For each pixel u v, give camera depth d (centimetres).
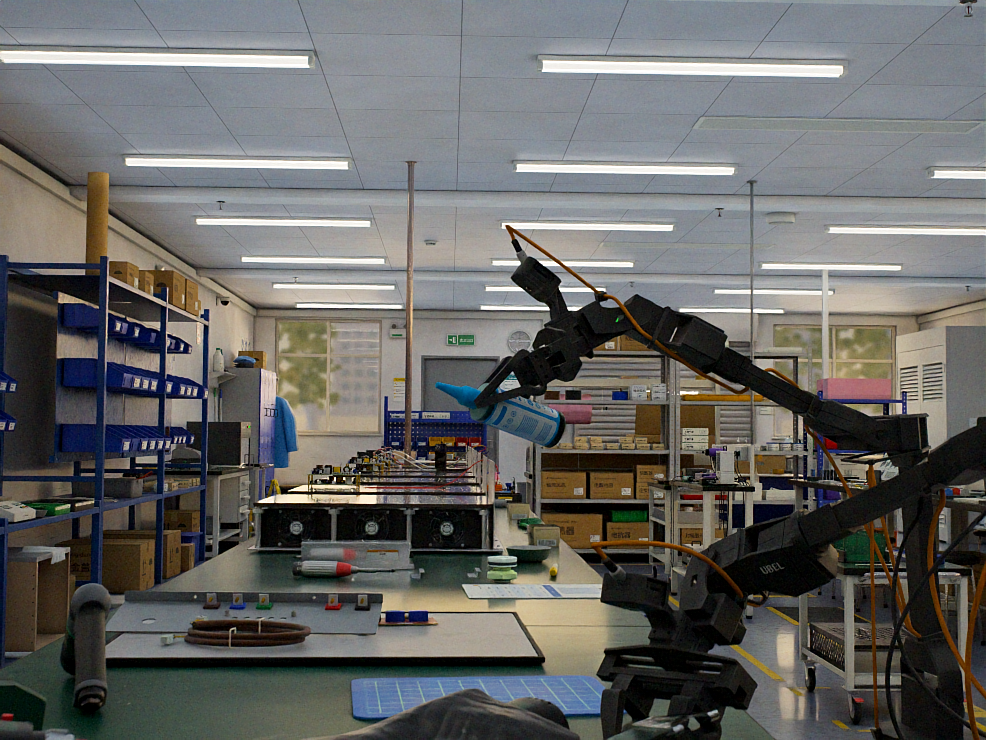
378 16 492.2
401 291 1441.8
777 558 115.2
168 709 142.0
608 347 1139.5
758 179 797.5
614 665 118.7
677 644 113.6
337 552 289.2
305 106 628.7
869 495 109.6
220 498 1121.8
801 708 529.4
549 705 109.8
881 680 502.9
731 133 677.2
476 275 1258.2
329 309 1647.9
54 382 818.6
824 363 1197.8
